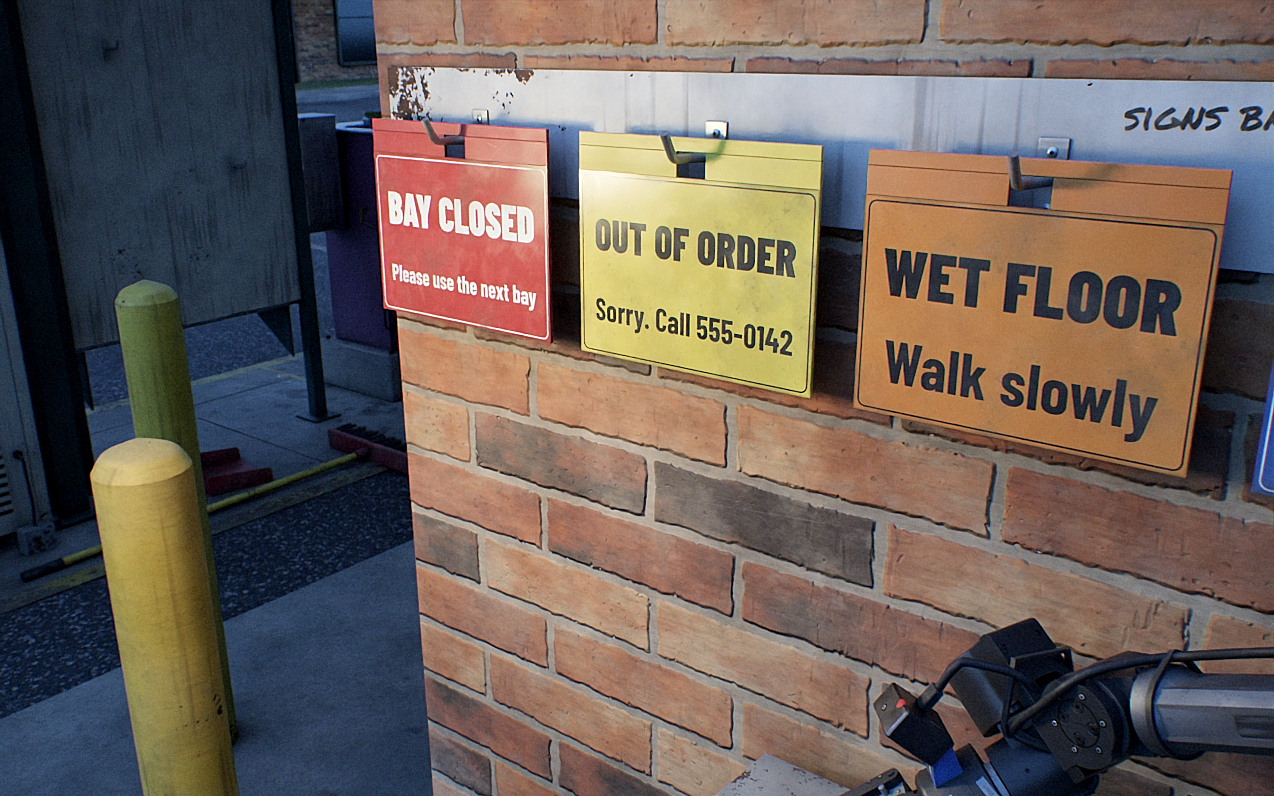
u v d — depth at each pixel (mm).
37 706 2722
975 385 882
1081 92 820
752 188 967
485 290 1200
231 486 3917
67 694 2767
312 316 4506
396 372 4775
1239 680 684
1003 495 939
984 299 862
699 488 1143
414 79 1249
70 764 2506
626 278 1076
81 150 3735
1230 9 754
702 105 1024
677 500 1165
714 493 1132
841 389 1011
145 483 1358
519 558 1343
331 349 4977
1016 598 955
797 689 1128
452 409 1353
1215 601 854
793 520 1080
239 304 4276
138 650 1422
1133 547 882
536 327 1165
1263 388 798
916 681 1038
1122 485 876
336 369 4990
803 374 978
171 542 1392
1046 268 827
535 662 1372
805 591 1091
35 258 3491
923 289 891
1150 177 770
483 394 1311
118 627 1430
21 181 3419
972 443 945
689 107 1033
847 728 1101
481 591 1404
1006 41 848
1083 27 813
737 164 971
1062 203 810
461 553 1410
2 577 3349
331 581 3295
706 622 1182
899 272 900
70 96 3677
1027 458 918
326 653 2922
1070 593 924
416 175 1226
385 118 1300
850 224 961
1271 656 671
